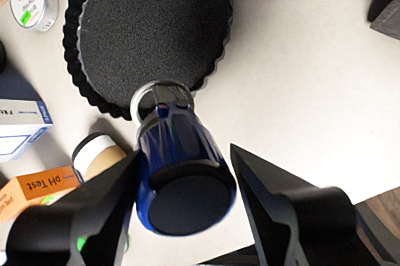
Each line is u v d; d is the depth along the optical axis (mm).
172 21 349
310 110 293
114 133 398
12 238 71
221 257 432
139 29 369
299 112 297
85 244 109
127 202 121
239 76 321
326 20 280
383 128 265
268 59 307
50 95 447
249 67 316
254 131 318
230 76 325
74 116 428
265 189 96
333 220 73
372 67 266
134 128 384
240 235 332
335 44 278
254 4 309
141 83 373
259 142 316
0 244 531
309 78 291
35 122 415
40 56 453
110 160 343
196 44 338
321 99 288
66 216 74
